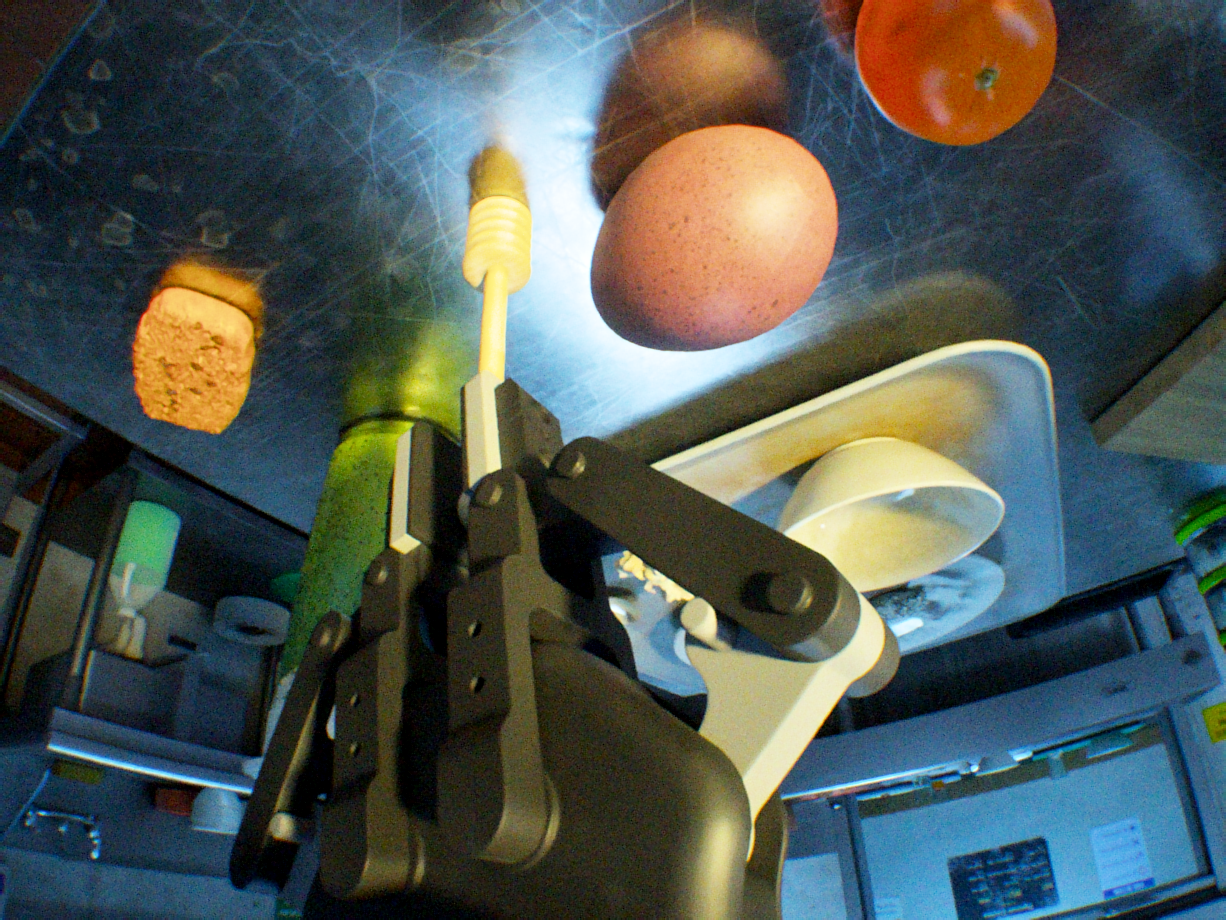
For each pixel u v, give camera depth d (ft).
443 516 0.483
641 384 0.936
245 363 0.781
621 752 0.259
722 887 0.215
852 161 0.657
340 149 0.601
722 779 0.239
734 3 0.517
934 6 0.428
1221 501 1.493
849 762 6.307
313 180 0.626
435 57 0.538
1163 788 9.882
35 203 0.582
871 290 0.813
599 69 0.563
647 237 0.543
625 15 0.522
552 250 0.732
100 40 0.462
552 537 0.396
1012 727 5.698
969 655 7.833
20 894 4.143
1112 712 5.280
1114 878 9.567
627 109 0.598
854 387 0.873
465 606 0.334
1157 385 0.965
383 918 0.276
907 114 0.506
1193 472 1.325
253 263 0.701
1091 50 0.540
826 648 0.245
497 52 0.541
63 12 2.595
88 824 4.855
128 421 0.906
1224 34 0.504
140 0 0.444
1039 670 7.311
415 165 0.627
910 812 12.104
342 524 0.839
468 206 0.674
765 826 0.258
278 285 0.732
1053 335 0.901
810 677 0.254
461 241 0.711
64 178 0.567
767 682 0.263
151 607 6.606
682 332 0.588
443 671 0.392
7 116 2.975
